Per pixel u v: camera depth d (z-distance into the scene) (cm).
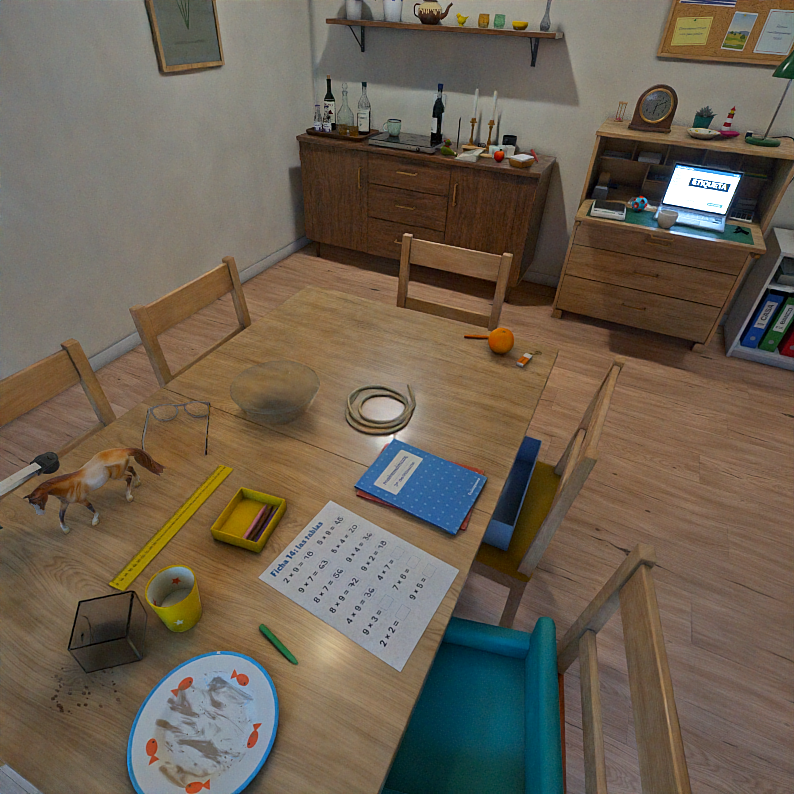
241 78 290.9
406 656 79.4
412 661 79.0
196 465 109.8
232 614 83.9
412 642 81.2
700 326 284.6
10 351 219.1
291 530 97.4
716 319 279.6
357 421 123.1
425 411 127.1
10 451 212.6
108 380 253.2
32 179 206.9
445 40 302.0
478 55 298.9
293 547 94.3
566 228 331.3
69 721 70.9
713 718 141.9
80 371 122.0
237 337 151.0
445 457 114.5
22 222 208.2
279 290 336.6
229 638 80.8
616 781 129.5
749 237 237.7
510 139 306.4
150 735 68.6
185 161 272.7
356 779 66.8
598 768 75.5
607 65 275.0
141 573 89.1
